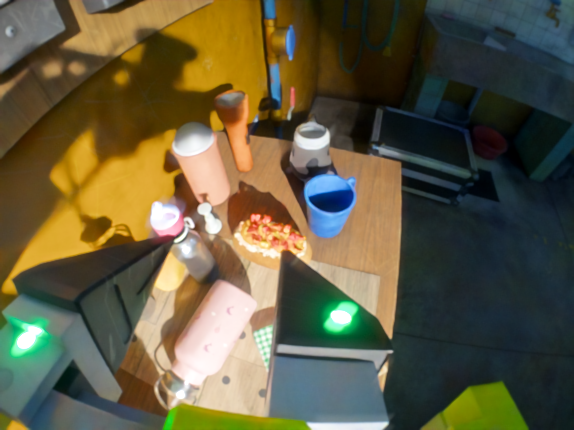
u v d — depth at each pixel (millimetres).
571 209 1330
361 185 512
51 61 199
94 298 55
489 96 1574
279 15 849
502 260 1185
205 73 526
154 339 359
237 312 322
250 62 731
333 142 1775
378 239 441
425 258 1241
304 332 51
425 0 1237
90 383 51
